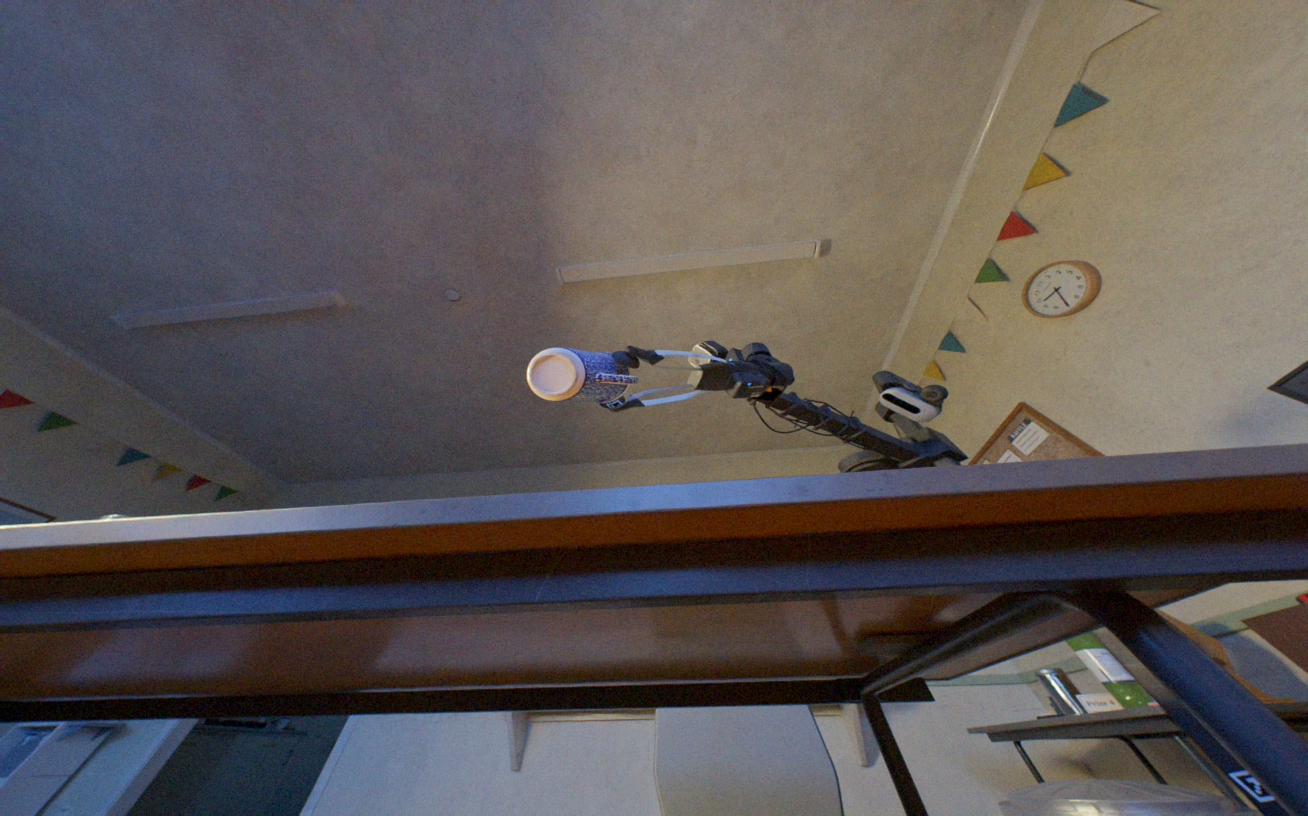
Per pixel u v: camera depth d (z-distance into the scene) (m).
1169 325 1.352
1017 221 1.816
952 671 0.588
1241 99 1.121
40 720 0.690
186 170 2.050
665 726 0.940
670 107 1.872
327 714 0.650
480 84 1.802
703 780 0.843
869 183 2.129
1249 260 1.150
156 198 2.150
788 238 2.350
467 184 2.113
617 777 2.046
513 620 0.351
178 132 1.927
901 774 0.494
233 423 3.572
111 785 2.249
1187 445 1.350
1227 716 0.164
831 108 1.881
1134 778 1.684
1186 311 1.303
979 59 1.754
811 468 3.742
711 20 1.653
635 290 2.600
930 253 2.417
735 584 0.198
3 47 1.693
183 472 3.501
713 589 0.197
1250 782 0.436
